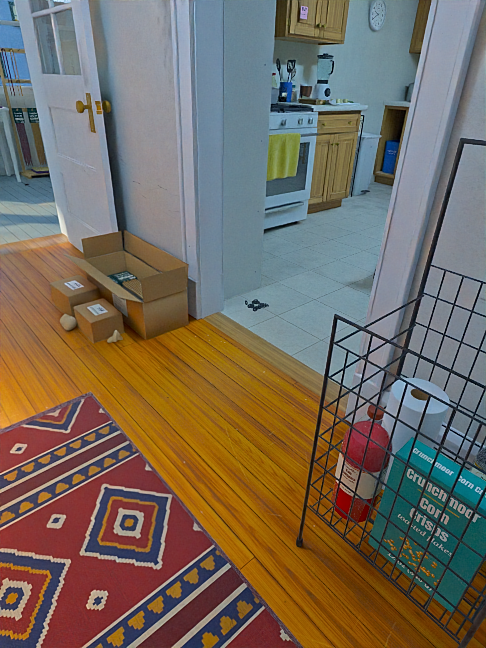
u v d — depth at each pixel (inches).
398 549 34.28
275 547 43.26
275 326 82.32
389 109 191.79
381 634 36.72
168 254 80.03
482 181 37.82
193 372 68.57
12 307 85.47
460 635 36.86
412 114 39.76
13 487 48.22
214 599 38.54
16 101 185.97
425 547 31.95
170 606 37.91
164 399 62.58
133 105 78.17
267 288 97.30
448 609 32.29
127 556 41.73
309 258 114.81
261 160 82.55
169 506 46.75
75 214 107.89
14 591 38.58
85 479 49.50
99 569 40.54
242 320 83.95
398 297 46.88
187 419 59.07
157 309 75.18
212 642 35.60
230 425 58.33
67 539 43.05
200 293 81.12
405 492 31.65
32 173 191.63
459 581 30.59
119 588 39.10
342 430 58.20
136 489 48.53
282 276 103.58
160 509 46.39
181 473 50.97
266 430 57.72
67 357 71.04
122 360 70.81
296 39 138.83
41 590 38.73
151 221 87.14
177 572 40.54
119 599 38.28
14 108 178.96
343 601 38.96
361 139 169.36
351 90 171.13
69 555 41.63
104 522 44.82
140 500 47.29
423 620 37.80
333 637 36.40
